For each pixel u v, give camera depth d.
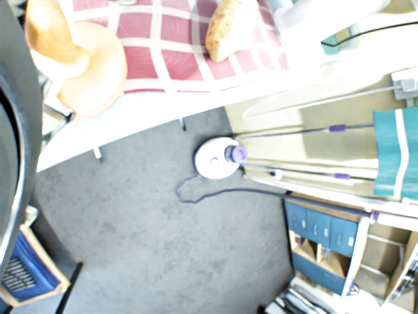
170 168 0.984
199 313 1.026
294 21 0.206
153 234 0.903
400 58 0.218
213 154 0.952
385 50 0.246
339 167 0.520
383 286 0.825
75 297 0.568
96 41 0.087
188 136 1.052
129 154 0.859
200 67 0.152
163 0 0.129
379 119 0.217
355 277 1.200
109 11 0.103
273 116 0.764
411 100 0.224
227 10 0.119
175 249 0.970
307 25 0.194
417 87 0.194
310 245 1.516
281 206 1.562
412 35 0.164
